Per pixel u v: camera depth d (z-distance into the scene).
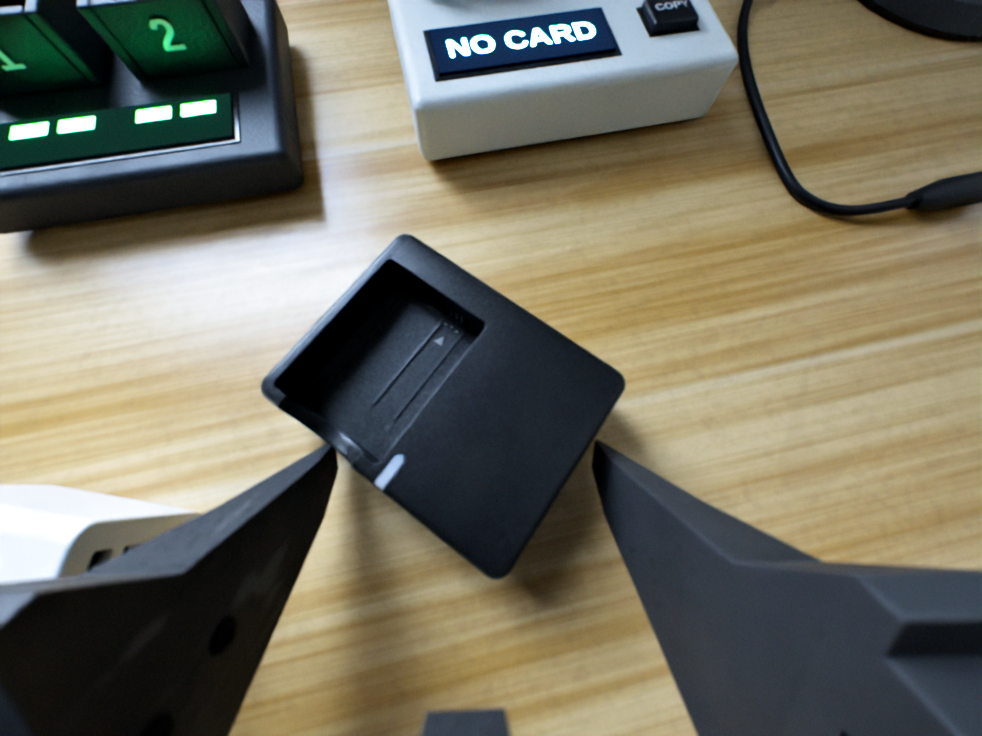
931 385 0.141
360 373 0.127
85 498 0.109
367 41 0.187
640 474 0.101
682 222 0.159
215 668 0.073
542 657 0.113
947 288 0.153
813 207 0.160
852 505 0.128
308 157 0.165
